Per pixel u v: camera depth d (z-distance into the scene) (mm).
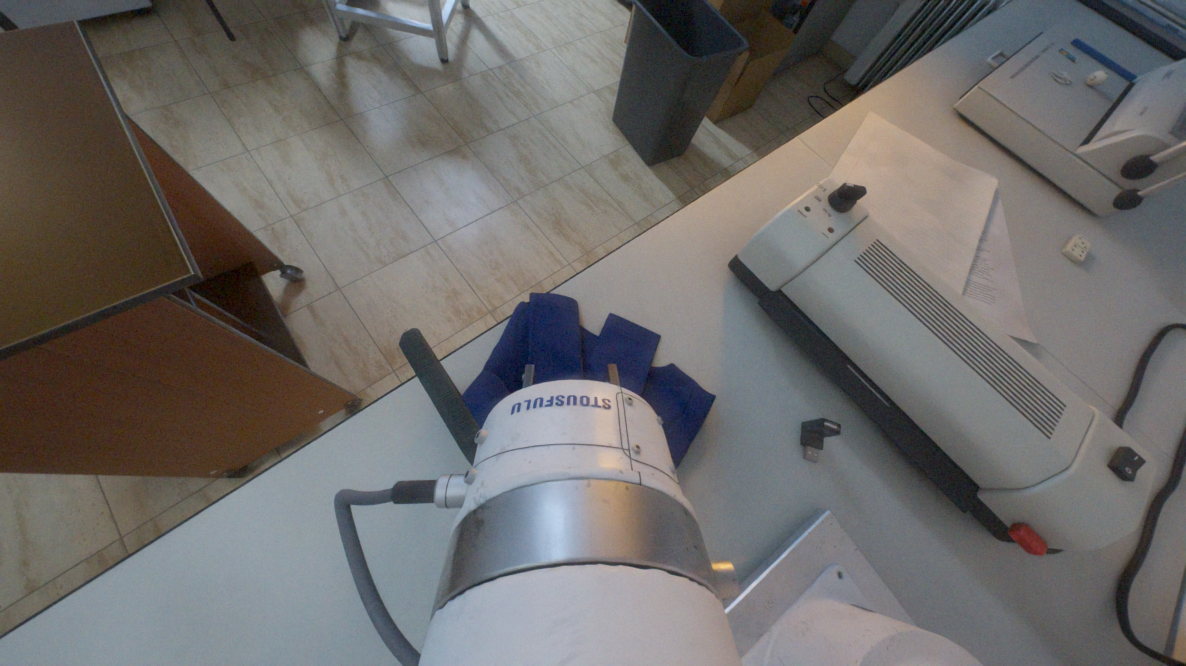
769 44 1801
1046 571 347
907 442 344
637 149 1730
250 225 1316
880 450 369
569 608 72
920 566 331
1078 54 684
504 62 1855
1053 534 301
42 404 506
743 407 364
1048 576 345
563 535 84
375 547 276
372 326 1243
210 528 266
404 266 1345
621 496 93
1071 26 850
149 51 1546
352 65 1690
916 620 313
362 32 1783
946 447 336
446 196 1490
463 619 77
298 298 1241
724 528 319
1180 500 399
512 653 68
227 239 1027
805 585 298
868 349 344
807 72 2234
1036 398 313
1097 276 522
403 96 1664
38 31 591
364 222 1389
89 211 492
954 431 323
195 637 243
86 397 538
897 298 333
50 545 913
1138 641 314
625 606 73
